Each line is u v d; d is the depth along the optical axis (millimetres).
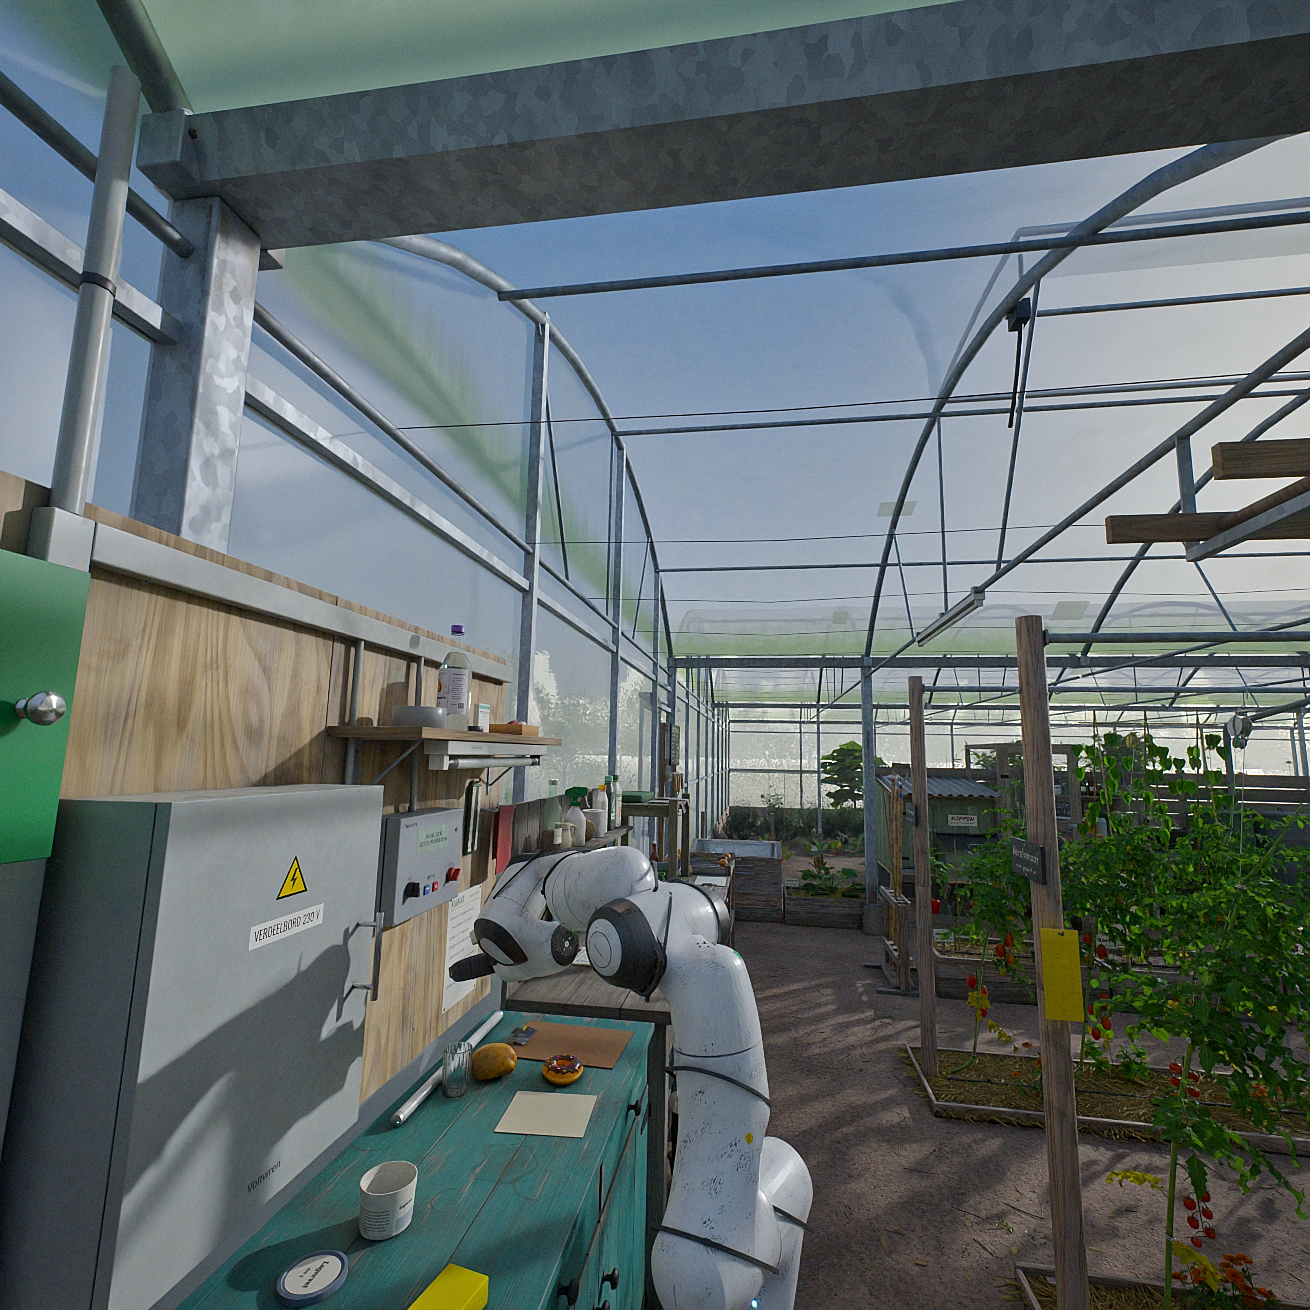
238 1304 963
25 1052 759
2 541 748
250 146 1073
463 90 1007
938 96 934
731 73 951
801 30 927
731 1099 755
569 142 1013
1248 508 1453
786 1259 758
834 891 6920
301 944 990
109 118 857
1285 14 850
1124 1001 2086
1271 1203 2592
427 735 1284
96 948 763
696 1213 707
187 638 984
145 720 918
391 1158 1304
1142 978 2038
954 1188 2622
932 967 3489
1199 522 1555
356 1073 1124
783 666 6820
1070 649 6368
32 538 771
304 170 1072
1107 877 3368
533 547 2739
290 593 1155
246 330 1177
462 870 1877
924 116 963
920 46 912
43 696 646
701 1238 686
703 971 798
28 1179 737
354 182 1092
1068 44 888
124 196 864
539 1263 1045
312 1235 1098
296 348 1361
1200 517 1556
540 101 996
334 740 1318
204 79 1087
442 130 1025
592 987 2265
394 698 1532
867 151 1019
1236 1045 1802
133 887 767
